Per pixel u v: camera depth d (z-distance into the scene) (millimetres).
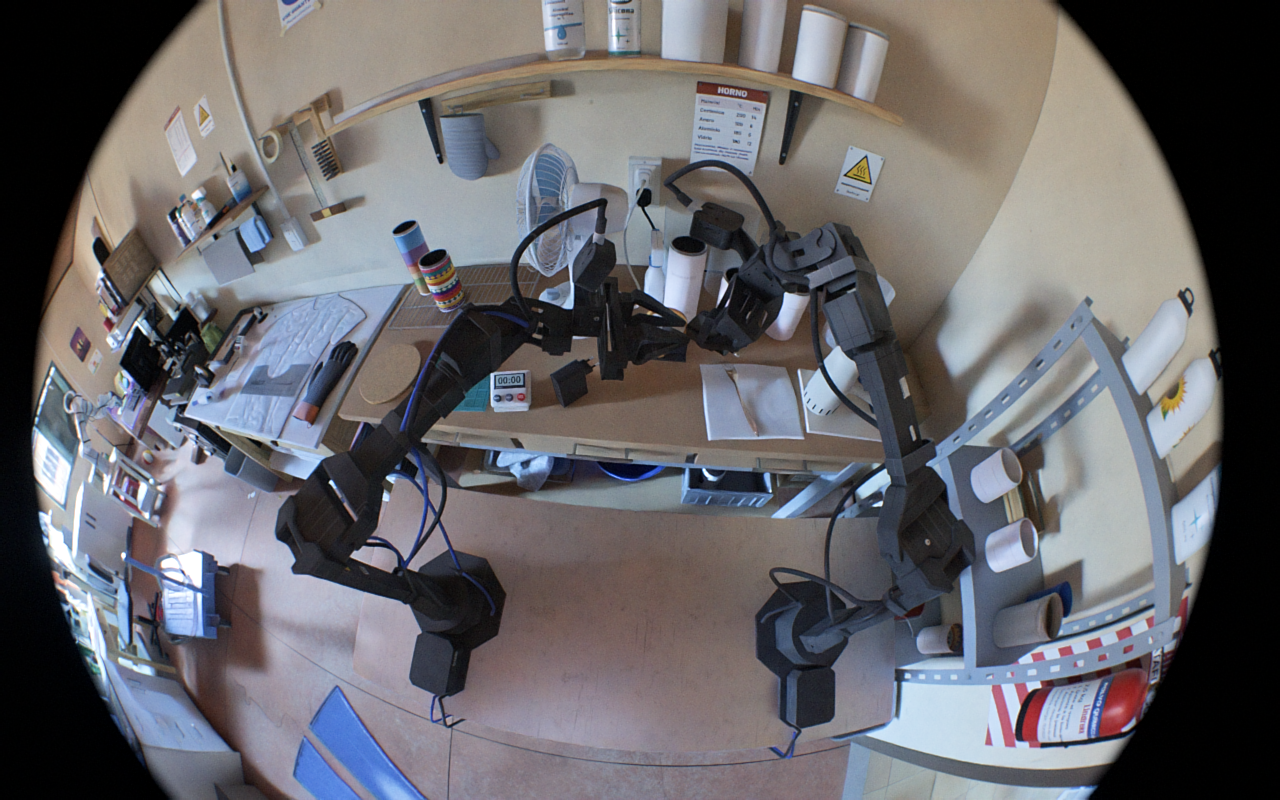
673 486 1290
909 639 685
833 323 271
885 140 515
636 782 868
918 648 663
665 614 609
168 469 1388
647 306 434
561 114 594
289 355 869
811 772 827
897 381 271
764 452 644
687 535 689
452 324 301
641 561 663
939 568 233
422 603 447
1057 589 286
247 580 1118
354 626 1117
